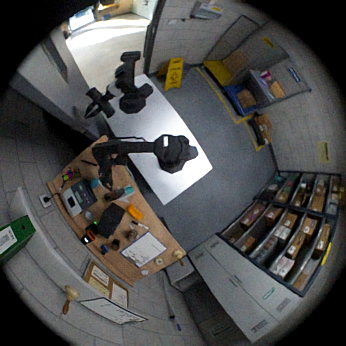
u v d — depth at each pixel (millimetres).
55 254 248
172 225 1847
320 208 838
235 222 2002
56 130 947
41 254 219
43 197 483
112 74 1391
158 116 842
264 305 480
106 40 1139
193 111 1786
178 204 1842
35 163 492
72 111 409
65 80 313
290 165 1909
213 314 933
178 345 329
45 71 118
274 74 1031
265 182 2315
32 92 102
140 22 1185
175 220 1852
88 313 240
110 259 792
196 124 1814
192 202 1894
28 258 165
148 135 838
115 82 294
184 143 467
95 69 1276
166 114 854
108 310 295
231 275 1104
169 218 1827
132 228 813
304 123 1106
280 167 2234
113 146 421
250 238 1603
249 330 296
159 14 323
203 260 1603
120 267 815
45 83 147
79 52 1017
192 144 920
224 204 2047
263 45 677
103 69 1323
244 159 2094
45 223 418
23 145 359
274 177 2316
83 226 728
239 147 2047
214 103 1866
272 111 1661
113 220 567
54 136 876
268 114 1799
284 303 330
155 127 845
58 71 218
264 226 1729
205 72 1779
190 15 379
